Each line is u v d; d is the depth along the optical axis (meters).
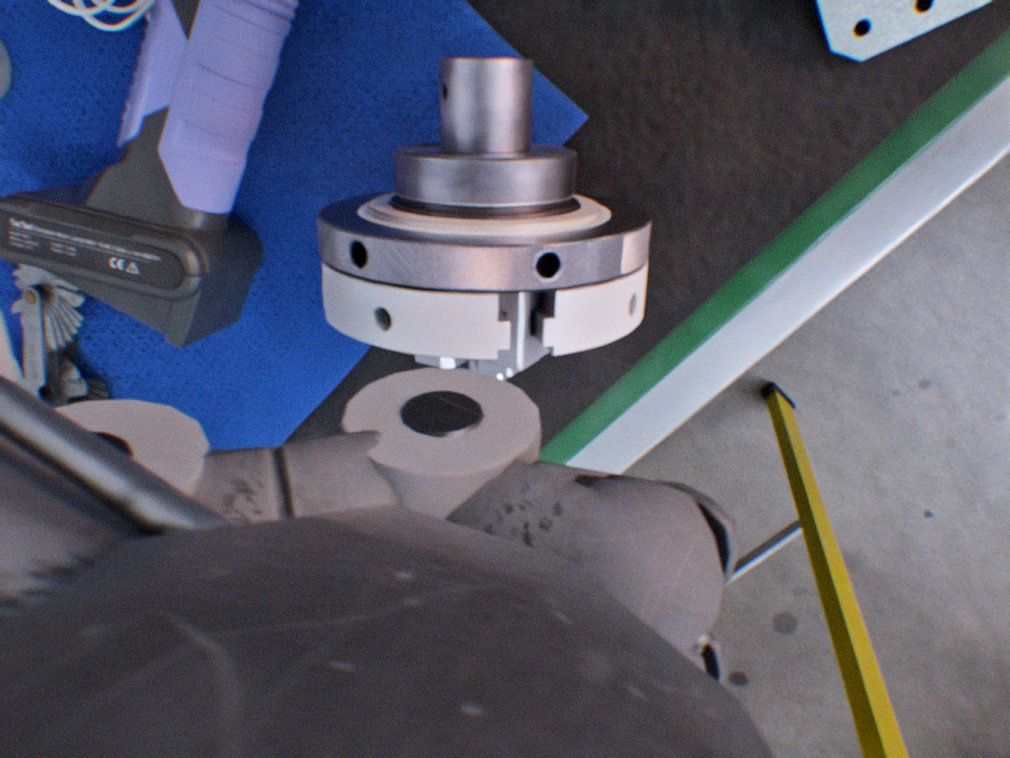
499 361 0.199
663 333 0.273
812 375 1.210
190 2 0.240
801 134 0.241
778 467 1.270
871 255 0.293
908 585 1.266
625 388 0.287
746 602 1.360
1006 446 1.158
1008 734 1.291
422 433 0.087
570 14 0.250
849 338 1.178
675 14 0.241
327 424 0.326
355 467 0.082
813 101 0.237
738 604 1.366
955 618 1.259
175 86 0.250
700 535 0.080
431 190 0.199
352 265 0.193
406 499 0.083
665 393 0.333
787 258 0.257
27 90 0.318
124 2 0.293
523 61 0.200
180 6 0.241
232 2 0.238
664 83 0.248
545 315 0.191
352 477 0.081
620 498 0.080
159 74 0.249
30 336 0.331
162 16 0.242
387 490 0.082
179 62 0.247
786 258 0.257
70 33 0.304
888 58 0.228
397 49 0.267
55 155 0.323
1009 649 1.248
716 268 0.261
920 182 0.281
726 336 0.318
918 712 1.327
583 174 0.264
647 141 0.255
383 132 0.278
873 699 0.677
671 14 0.242
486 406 0.094
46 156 0.325
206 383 0.336
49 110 0.318
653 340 0.275
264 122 0.290
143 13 0.278
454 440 0.087
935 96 0.231
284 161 0.293
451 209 0.199
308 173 0.292
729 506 1.316
